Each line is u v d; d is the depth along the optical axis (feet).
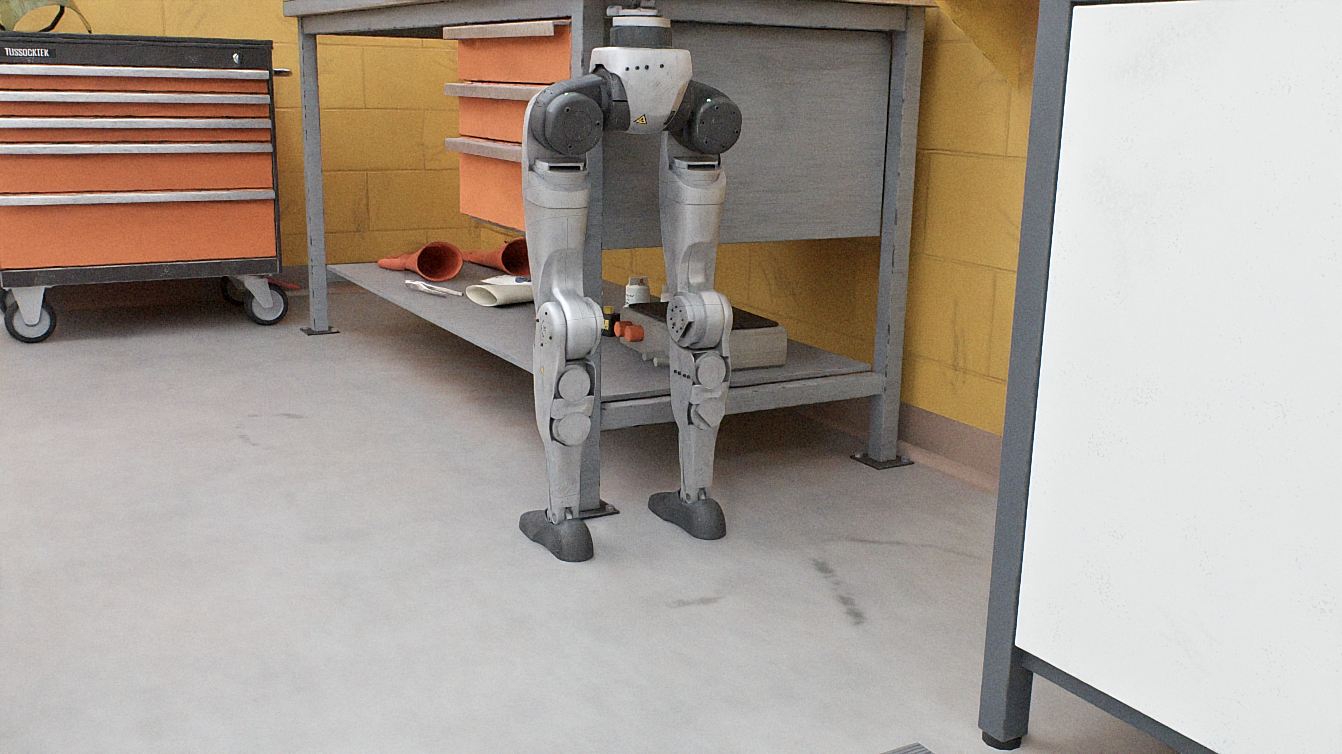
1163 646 3.968
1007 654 4.566
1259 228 3.542
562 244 6.191
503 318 9.308
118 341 11.189
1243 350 3.622
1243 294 3.605
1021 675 4.610
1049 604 4.373
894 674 5.241
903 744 4.688
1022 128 7.241
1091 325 4.094
